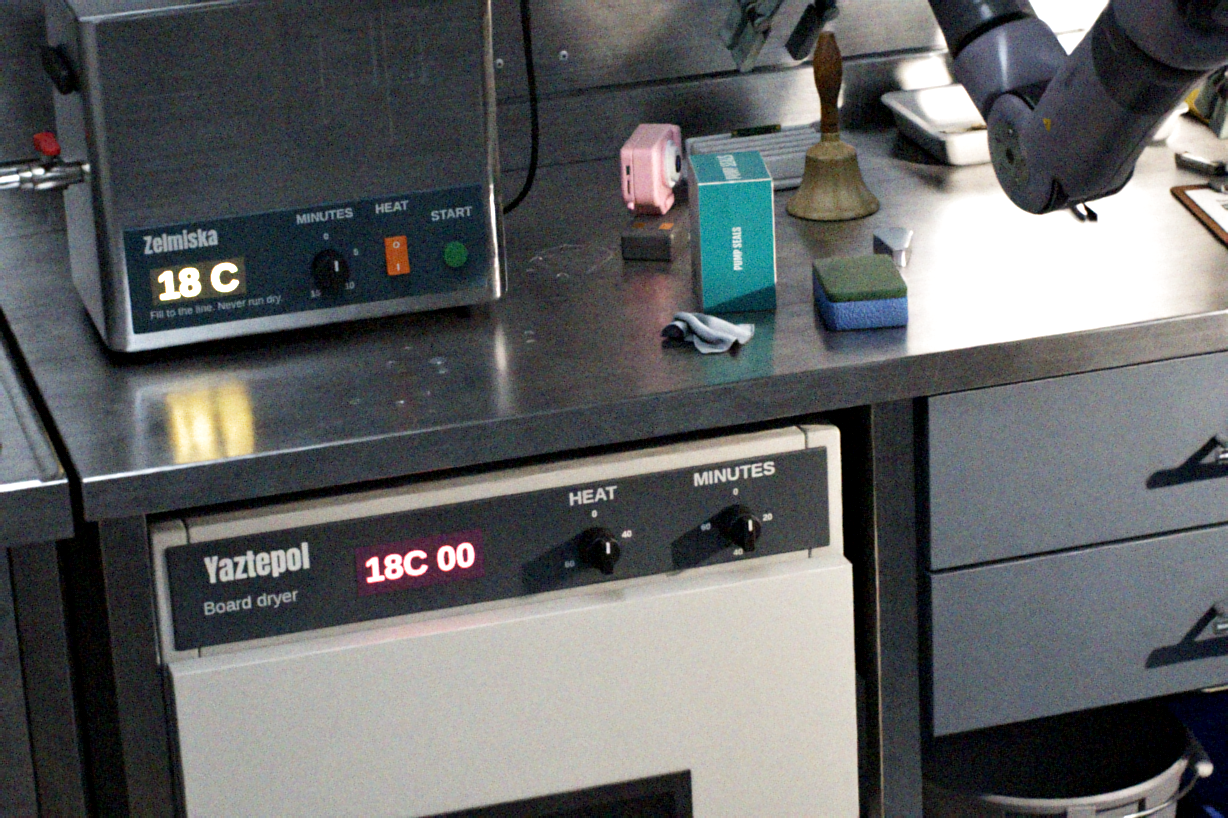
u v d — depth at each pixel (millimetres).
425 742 2718
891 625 2826
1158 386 2818
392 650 2686
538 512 2716
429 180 2811
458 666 2706
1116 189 2597
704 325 2797
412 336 2836
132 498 2581
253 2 2725
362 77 2768
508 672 2720
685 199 3074
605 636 2735
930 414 2766
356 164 2789
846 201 3082
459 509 2695
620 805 2782
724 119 3322
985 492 2802
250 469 2601
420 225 2818
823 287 2807
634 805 2786
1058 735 3286
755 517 2747
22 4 3107
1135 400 2816
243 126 2753
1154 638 2891
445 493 2691
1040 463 2808
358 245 2808
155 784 2682
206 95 2736
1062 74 2495
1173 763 3184
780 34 3327
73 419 2689
